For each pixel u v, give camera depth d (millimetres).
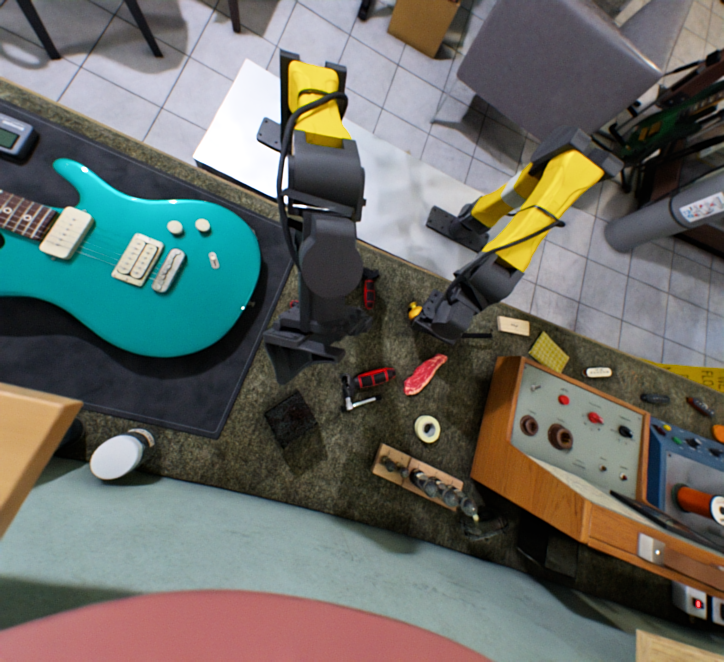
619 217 2198
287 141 333
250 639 145
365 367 752
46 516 426
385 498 715
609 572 829
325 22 1839
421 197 940
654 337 2094
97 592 336
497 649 461
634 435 811
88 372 611
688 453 840
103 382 614
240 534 505
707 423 994
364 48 1883
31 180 641
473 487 774
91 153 675
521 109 1623
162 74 1552
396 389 763
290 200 325
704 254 2332
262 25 1732
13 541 373
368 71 1866
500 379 796
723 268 2353
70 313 568
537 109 1592
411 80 1938
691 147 1978
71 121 680
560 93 1498
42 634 123
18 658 113
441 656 175
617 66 1353
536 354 872
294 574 453
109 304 584
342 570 502
